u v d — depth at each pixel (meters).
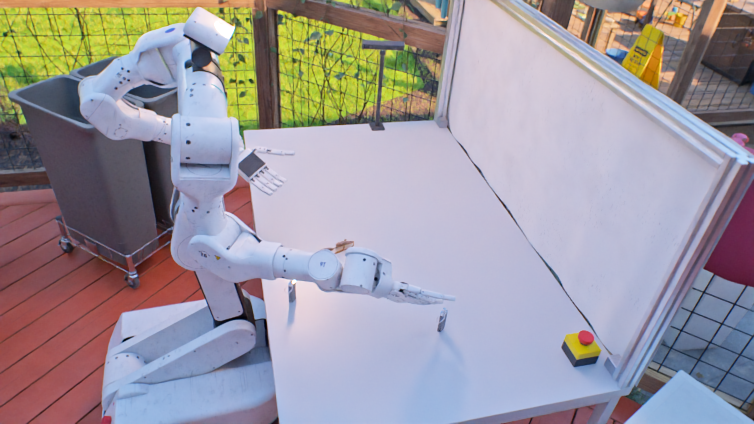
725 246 1.820
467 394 1.361
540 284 1.699
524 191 1.874
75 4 2.615
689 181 1.188
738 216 1.753
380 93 2.331
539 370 1.435
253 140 2.269
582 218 1.574
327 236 1.809
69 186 2.435
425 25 2.464
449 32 2.258
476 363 1.439
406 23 2.467
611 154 1.420
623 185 1.391
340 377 1.373
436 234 1.859
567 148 1.609
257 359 2.096
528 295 1.656
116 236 2.464
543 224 1.770
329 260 1.297
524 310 1.605
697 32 3.905
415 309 1.577
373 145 2.308
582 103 1.523
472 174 2.181
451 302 1.609
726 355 3.045
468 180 2.144
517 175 1.920
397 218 1.915
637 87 1.260
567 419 2.236
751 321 3.272
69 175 2.383
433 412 1.313
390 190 2.050
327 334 1.480
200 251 1.304
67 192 2.475
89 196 2.382
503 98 1.953
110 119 1.513
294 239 1.785
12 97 2.242
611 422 2.239
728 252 1.822
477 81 2.161
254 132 2.322
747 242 1.771
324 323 1.510
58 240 2.867
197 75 1.271
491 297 1.638
